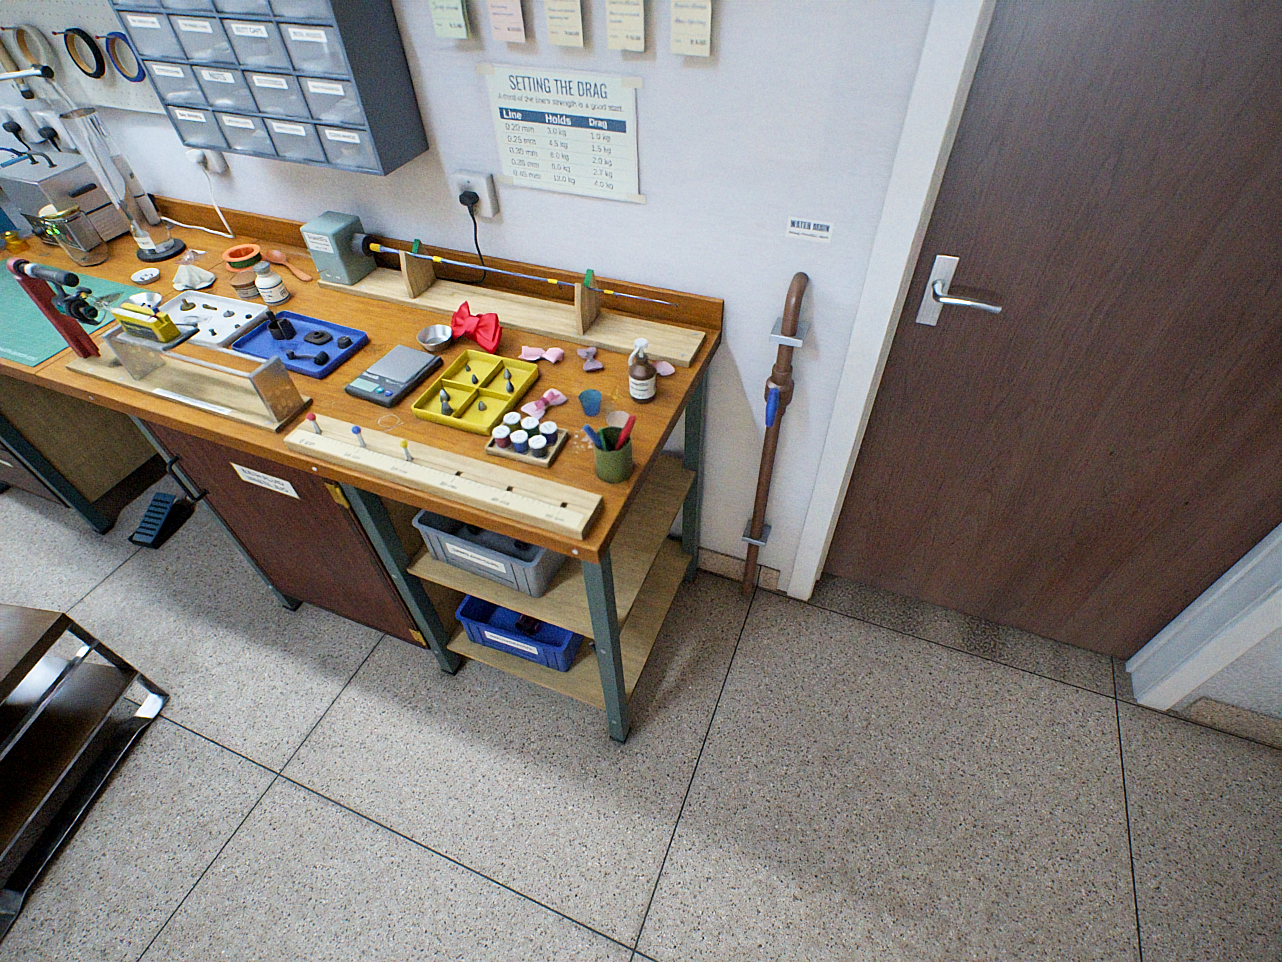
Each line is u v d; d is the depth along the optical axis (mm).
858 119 1028
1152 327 1174
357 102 1268
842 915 1408
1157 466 1357
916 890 1436
